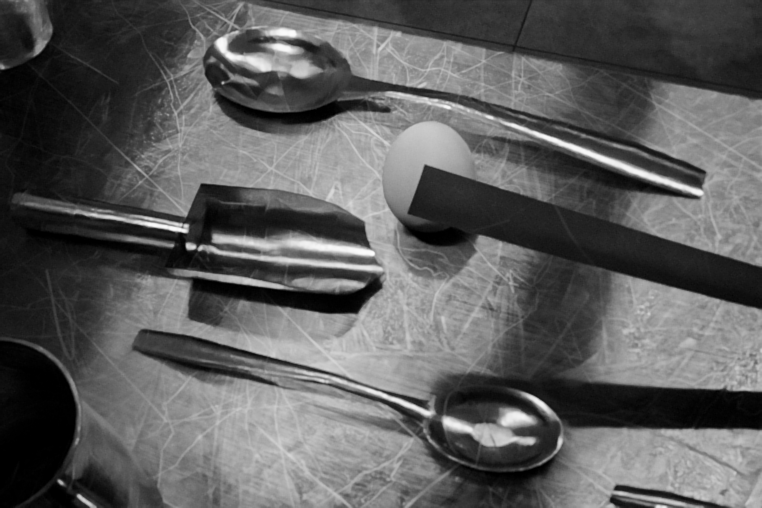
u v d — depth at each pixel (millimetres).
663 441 336
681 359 362
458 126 485
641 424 344
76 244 464
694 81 1569
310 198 433
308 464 359
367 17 1832
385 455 356
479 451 349
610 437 343
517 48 1705
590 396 359
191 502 352
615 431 345
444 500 337
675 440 335
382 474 350
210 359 393
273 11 576
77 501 267
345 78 511
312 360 396
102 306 433
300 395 384
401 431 364
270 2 1911
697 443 332
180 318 423
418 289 415
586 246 335
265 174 481
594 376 366
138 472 326
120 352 413
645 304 387
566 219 343
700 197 422
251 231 447
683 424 340
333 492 347
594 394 359
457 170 407
